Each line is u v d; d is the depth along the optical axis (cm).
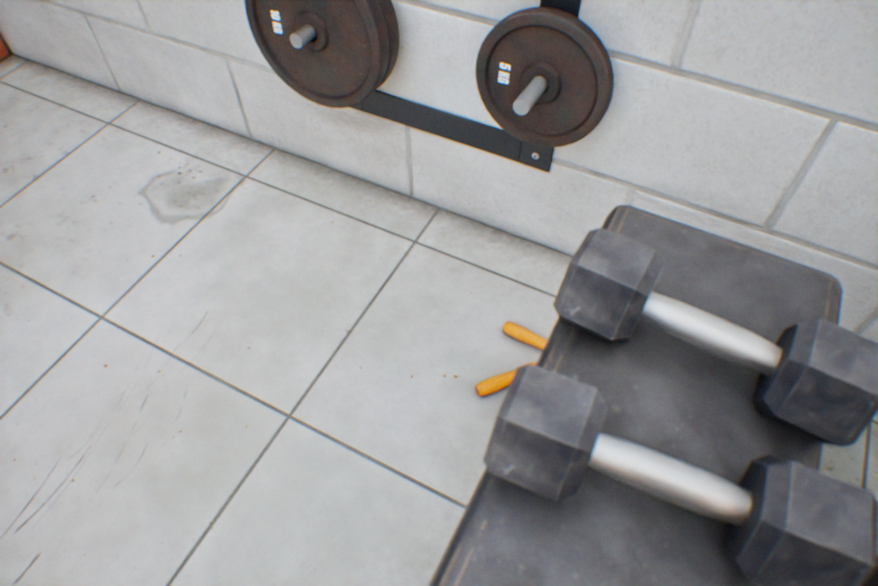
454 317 113.3
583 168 104.6
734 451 51.3
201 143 144.5
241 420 100.6
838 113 77.5
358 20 93.9
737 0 73.4
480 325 112.2
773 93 79.6
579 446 42.3
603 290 52.0
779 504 39.9
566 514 48.1
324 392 103.8
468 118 108.2
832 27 70.5
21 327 112.0
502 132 106.3
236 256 122.6
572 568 45.6
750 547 40.7
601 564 45.8
